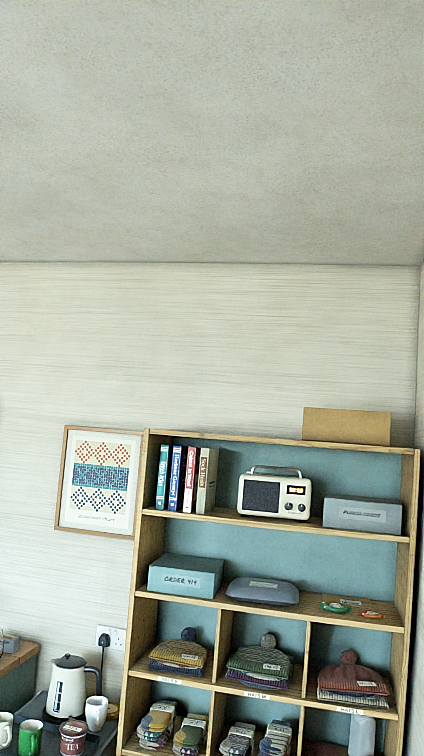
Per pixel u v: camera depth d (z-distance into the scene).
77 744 1.811
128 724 1.935
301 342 2.260
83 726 1.861
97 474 2.361
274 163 1.485
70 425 2.405
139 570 1.970
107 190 1.737
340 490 2.127
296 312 2.279
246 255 2.247
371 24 0.955
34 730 1.784
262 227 1.940
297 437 2.217
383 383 2.172
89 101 1.262
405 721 1.820
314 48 1.030
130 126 1.357
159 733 1.897
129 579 2.289
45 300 2.528
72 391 2.445
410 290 2.194
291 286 2.297
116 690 2.243
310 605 1.921
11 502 2.442
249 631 2.133
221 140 1.391
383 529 1.825
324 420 1.920
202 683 1.848
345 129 1.294
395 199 1.633
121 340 2.425
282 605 1.872
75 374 2.451
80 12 0.981
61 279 2.524
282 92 1.175
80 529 2.338
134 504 2.312
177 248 2.230
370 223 1.824
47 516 2.398
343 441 1.894
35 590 2.369
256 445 2.216
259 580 2.025
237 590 1.899
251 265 2.343
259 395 2.269
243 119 1.290
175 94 1.213
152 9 0.963
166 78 1.158
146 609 2.074
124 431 2.349
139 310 2.425
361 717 1.915
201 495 1.958
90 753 1.834
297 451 2.180
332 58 1.053
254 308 2.318
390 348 2.183
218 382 2.312
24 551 2.401
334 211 1.757
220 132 1.354
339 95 1.167
